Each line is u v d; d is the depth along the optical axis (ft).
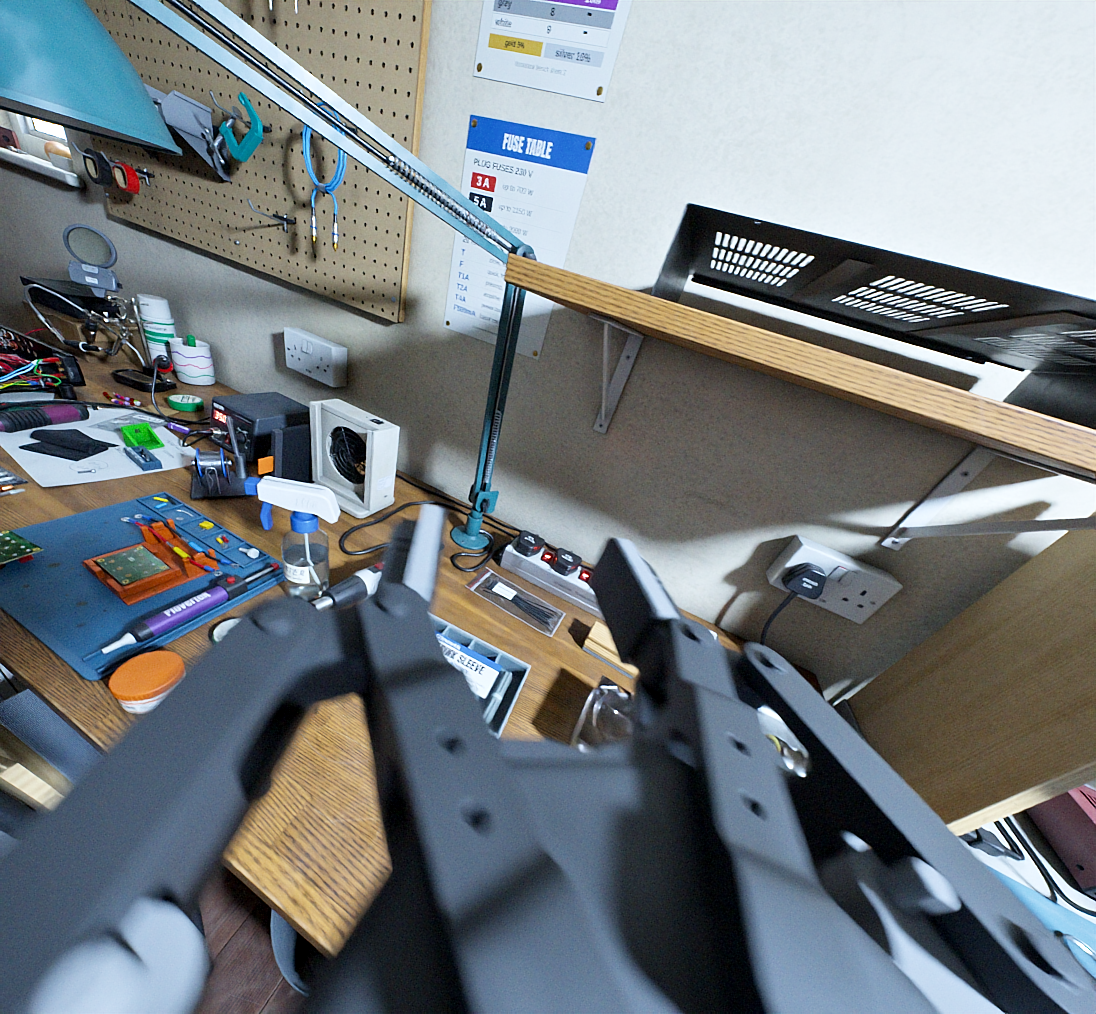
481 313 2.160
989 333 1.096
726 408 1.862
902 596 1.885
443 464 2.725
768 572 2.069
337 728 1.245
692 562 2.260
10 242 3.824
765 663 0.281
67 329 2.874
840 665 2.151
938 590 1.813
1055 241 1.272
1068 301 0.746
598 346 1.984
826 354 0.853
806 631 2.151
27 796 0.931
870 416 1.652
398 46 1.742
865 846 0.209
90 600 1.362
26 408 2.219
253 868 0.926
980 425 0.799
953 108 1.247
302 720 0.221
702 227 1.012
